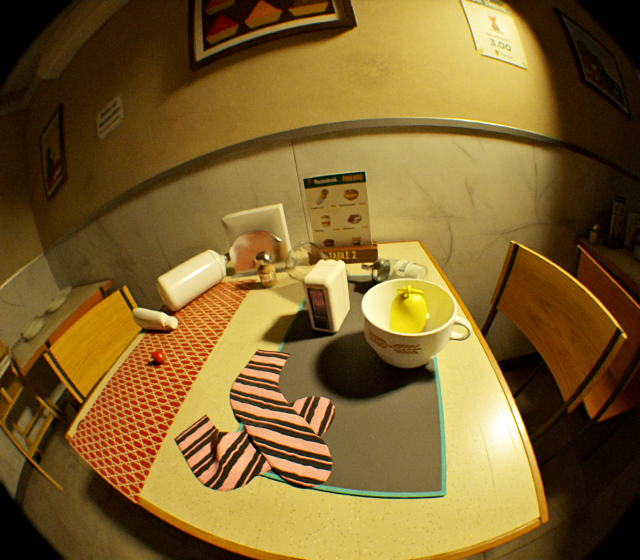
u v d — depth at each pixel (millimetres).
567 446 309
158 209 709
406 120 511
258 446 213
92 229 773
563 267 646
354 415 244
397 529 123
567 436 497
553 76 290
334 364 319
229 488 172
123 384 305
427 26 340
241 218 561
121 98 468
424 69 426
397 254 606
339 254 588
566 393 256
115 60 358
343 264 373
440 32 343
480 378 249
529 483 110
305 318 421
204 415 259
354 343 349
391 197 635
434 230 667
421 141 541
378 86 476
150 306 964
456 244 679
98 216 736
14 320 570
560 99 331
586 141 368
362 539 120
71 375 380
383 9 328
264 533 130
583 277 378
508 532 76
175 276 483
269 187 653
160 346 398
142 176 644
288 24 372
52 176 596
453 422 210
